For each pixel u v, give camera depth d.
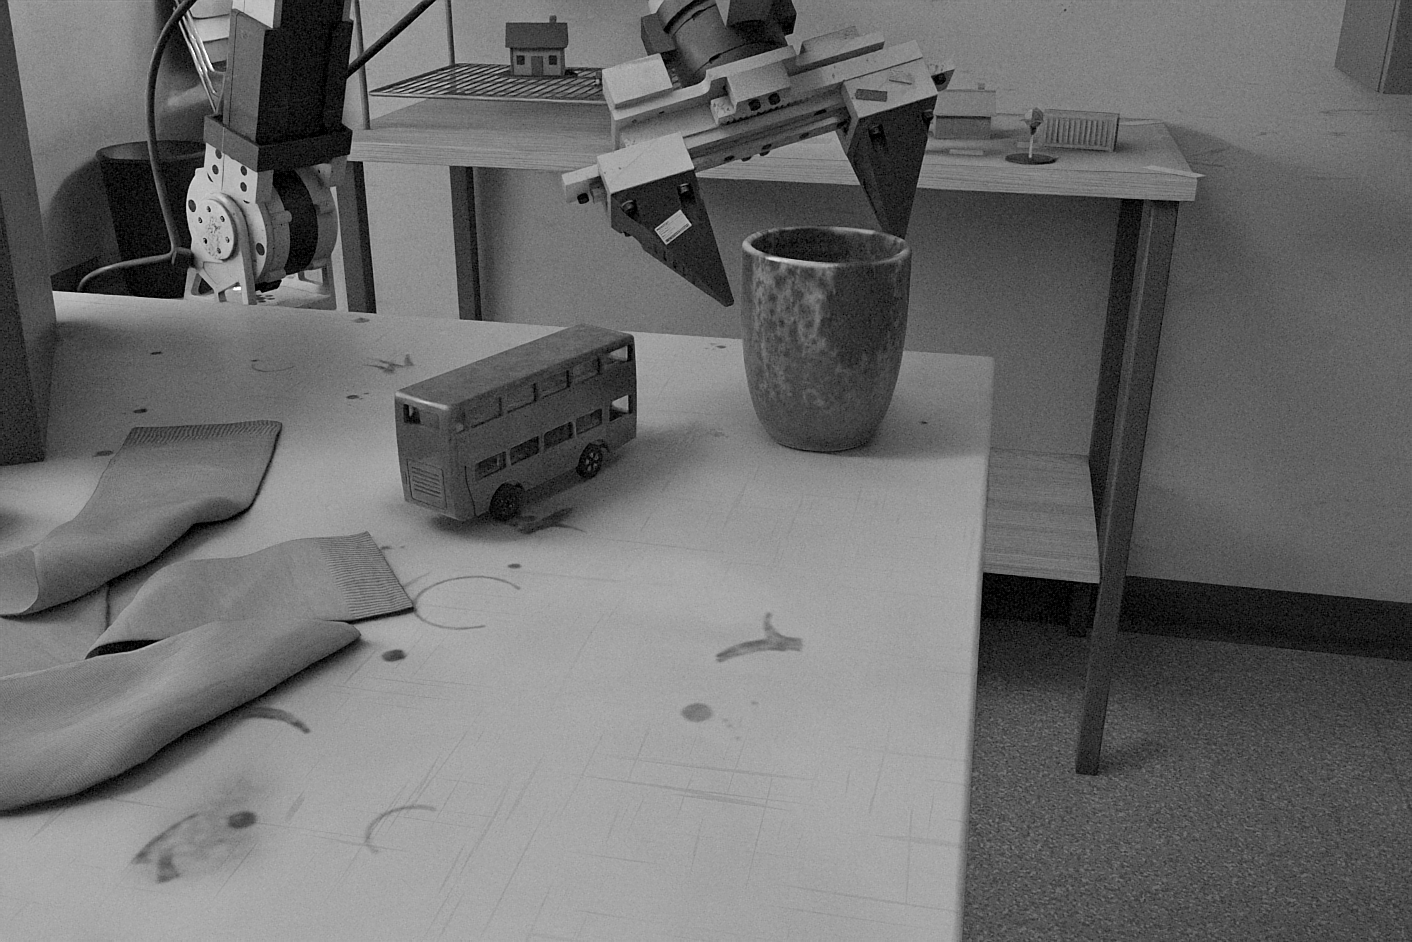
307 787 0.423
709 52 0.668
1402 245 2.008
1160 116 2.007
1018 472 2.135
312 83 0.905
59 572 0.515
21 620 0.511
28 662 0.484
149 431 0.685
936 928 0.368
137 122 4.292
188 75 4.538
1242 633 2.288
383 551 0.571
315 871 0.388
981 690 2.152
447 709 0.463
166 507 0.578
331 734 0.449
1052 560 1.860
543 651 0.498
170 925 0.367
